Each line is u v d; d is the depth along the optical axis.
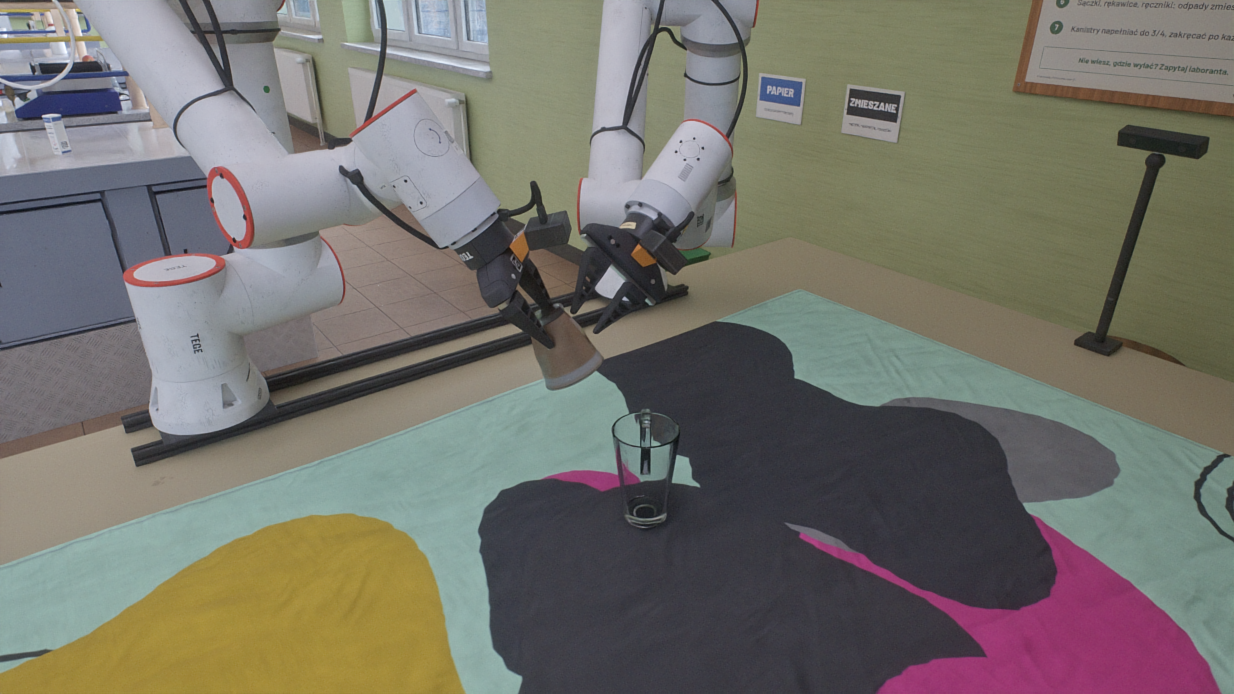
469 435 1.043
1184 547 0.856
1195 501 0.934
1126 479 0.974
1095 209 1.986
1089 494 0.944
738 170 2.970
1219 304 1.823
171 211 2.546
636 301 0.878
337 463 0.977
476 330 1.344
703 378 1.205
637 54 1.068
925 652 0.715
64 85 3.082
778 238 2.897
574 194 3.947
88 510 0.885
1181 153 1.154
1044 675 0.693
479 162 4.707
